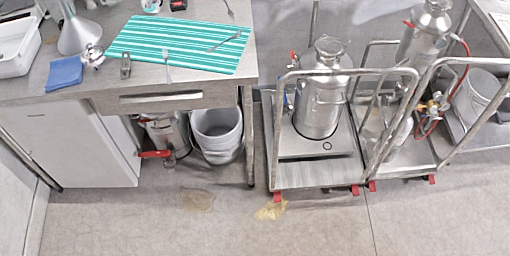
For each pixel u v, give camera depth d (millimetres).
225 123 1990
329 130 1690
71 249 1682
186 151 1972
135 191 1880
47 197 1843
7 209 1466
